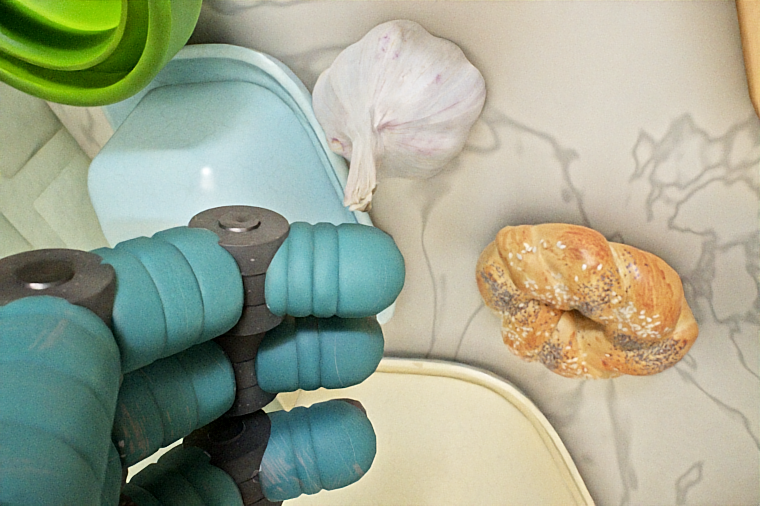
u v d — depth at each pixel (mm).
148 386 109
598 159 294
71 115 394
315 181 335
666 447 418
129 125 325
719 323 334
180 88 331
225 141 299
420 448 405
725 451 401
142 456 110
